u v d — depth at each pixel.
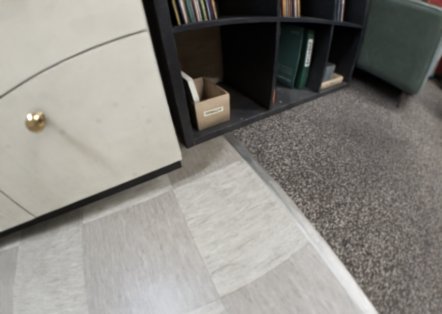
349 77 0.750
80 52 0.197
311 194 0.400
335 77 0.799
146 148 0.354
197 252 0.350
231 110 0.678
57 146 0.264
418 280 0.153
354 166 0.428
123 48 0.220
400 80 0.514
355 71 0.985
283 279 0.276
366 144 0.478
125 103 0.276
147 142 0.346
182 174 0.518
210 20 0.374
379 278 0.205
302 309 0.223
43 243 0.380
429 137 0.417
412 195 0.297
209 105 0.557
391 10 0.391
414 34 0.346
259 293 0.267
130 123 0.304
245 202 0.422
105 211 0.453
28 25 0.137
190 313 0.257
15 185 0.260
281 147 0.538
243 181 0.469
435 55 0.298
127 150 0.337
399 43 0.438
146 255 0.355
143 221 0.421
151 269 0.330
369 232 0.285
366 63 0.667
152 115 0.313
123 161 0.350
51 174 0.290
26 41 0.148
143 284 0.306
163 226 0.406
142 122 0.313
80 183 0.336
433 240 0.188
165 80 0.505
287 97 0.706
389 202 0.315
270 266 0.301
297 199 0.400
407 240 0.228
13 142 0.215
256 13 0.467
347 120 0.587
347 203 0.355
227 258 0.331
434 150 0.365
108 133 0.297
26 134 0.222
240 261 0.322
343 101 0.693
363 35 0.605
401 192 0.318
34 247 0.369
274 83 0.567
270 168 0.486
